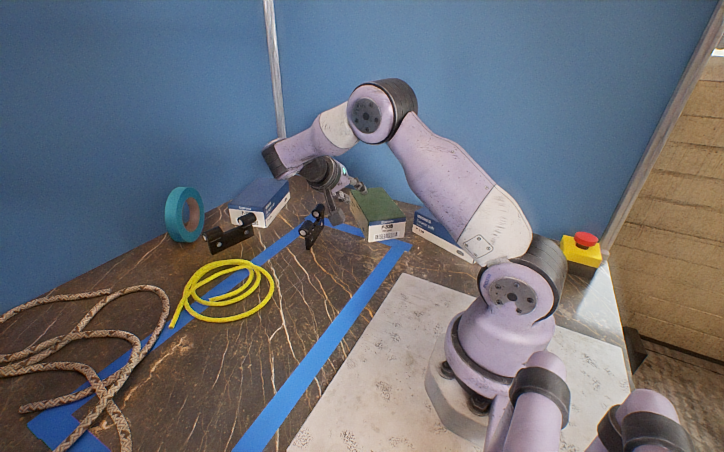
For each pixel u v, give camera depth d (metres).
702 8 0.520
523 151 0.739
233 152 0.908
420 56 0.754
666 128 0.593
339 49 0.841
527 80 0.675
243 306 0.584
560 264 0.312
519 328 0.321
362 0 0.760
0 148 0.502
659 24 0.550
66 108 0.560
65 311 0.565
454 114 0.776
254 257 0.710
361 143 0.935
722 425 1.146
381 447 0.380
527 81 0.676
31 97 0.518
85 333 0.508
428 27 0.720
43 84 0.526
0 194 0.515
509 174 0.776
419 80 0.779
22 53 0.496
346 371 0.464
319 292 0.619
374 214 0.764
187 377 0.463
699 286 1.261
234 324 0.548
